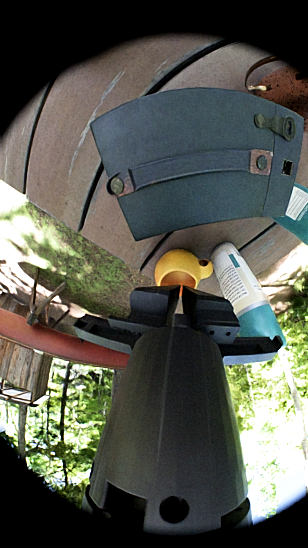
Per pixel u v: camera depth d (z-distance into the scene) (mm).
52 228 643
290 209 115
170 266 170
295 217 110
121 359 1355
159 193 60
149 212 68
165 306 73
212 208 70
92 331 65
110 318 62
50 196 95
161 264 179
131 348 59
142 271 251
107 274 1183
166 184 57
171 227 78
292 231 124
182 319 52
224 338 65
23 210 390
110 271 1158
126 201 60
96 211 140
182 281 249
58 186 91
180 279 251
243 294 147
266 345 70
